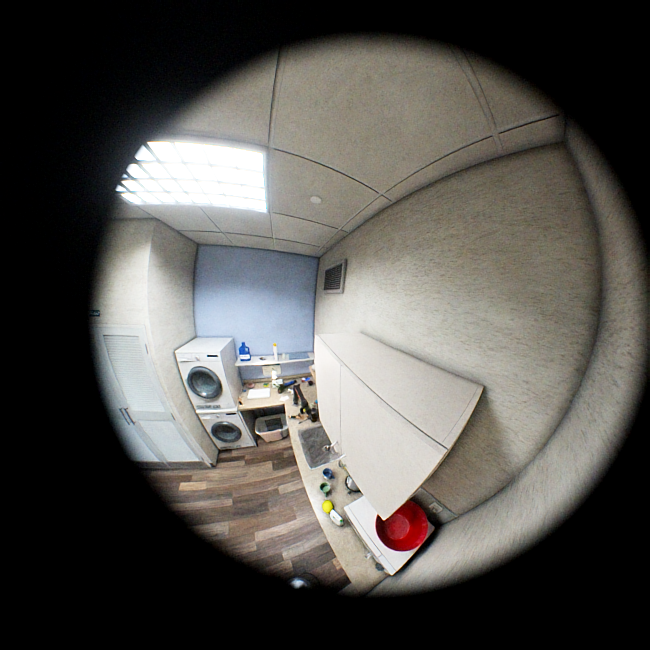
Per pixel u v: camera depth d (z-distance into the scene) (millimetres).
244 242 1188
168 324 545
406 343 638
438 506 306
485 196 306
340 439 513
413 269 605
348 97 121
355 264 1053
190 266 832
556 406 147
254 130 150
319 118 180
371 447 305
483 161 262
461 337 429
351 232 1142
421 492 421
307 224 985
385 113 175
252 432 1230
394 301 707
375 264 841
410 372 447
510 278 293
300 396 1261
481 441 301
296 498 679
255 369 1644
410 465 191
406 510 335
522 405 231
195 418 643
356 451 383
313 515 537
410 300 622
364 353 588
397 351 649
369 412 314
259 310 1626
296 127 196
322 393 695
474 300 393
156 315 396
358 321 999
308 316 2115
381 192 609
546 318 210
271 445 1294
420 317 577
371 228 883
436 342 511
